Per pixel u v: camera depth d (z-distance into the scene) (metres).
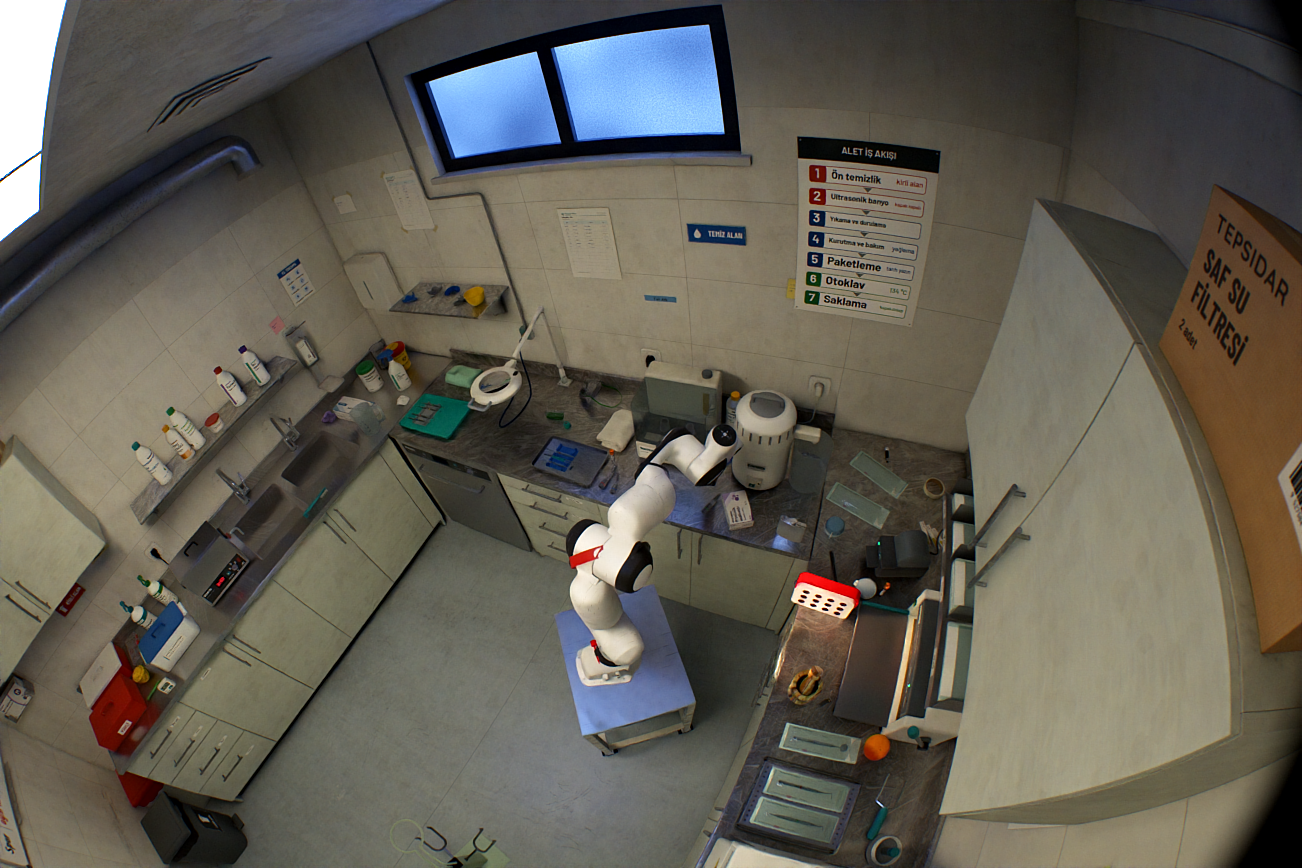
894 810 0.686
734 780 1.184
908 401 1.392
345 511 2.270
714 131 1.257
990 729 0.347
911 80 0.777
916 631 0.914
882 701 0.887
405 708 2.136
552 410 2.189
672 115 1.289
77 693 1.463
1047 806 0.175
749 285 1.493
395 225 2.198
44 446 1.401
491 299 2.048
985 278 0.966
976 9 0.537
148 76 0.526
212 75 0.804
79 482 1.557
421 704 2.139
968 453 1.303
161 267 1.770
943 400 1.296
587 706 1.346
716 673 1.889
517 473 1.968
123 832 1.157
